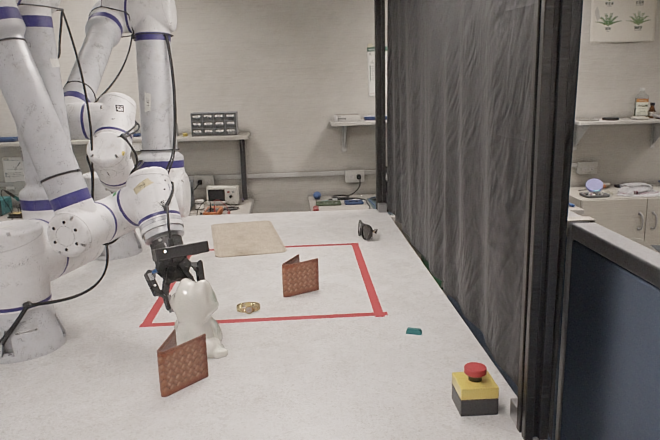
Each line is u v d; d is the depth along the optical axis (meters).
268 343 1.483
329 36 3.948
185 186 2.234
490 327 1.399
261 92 3.997
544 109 0.948
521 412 1.083
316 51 3.963
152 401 1.231
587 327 1.248
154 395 1.254
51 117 1.406
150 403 1.223
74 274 2.048
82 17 3.836
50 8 1.536
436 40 1.832
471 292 1.565
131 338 1.532
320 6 3.906
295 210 4.174
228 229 2.583
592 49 4.065
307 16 3.914
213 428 1.131
